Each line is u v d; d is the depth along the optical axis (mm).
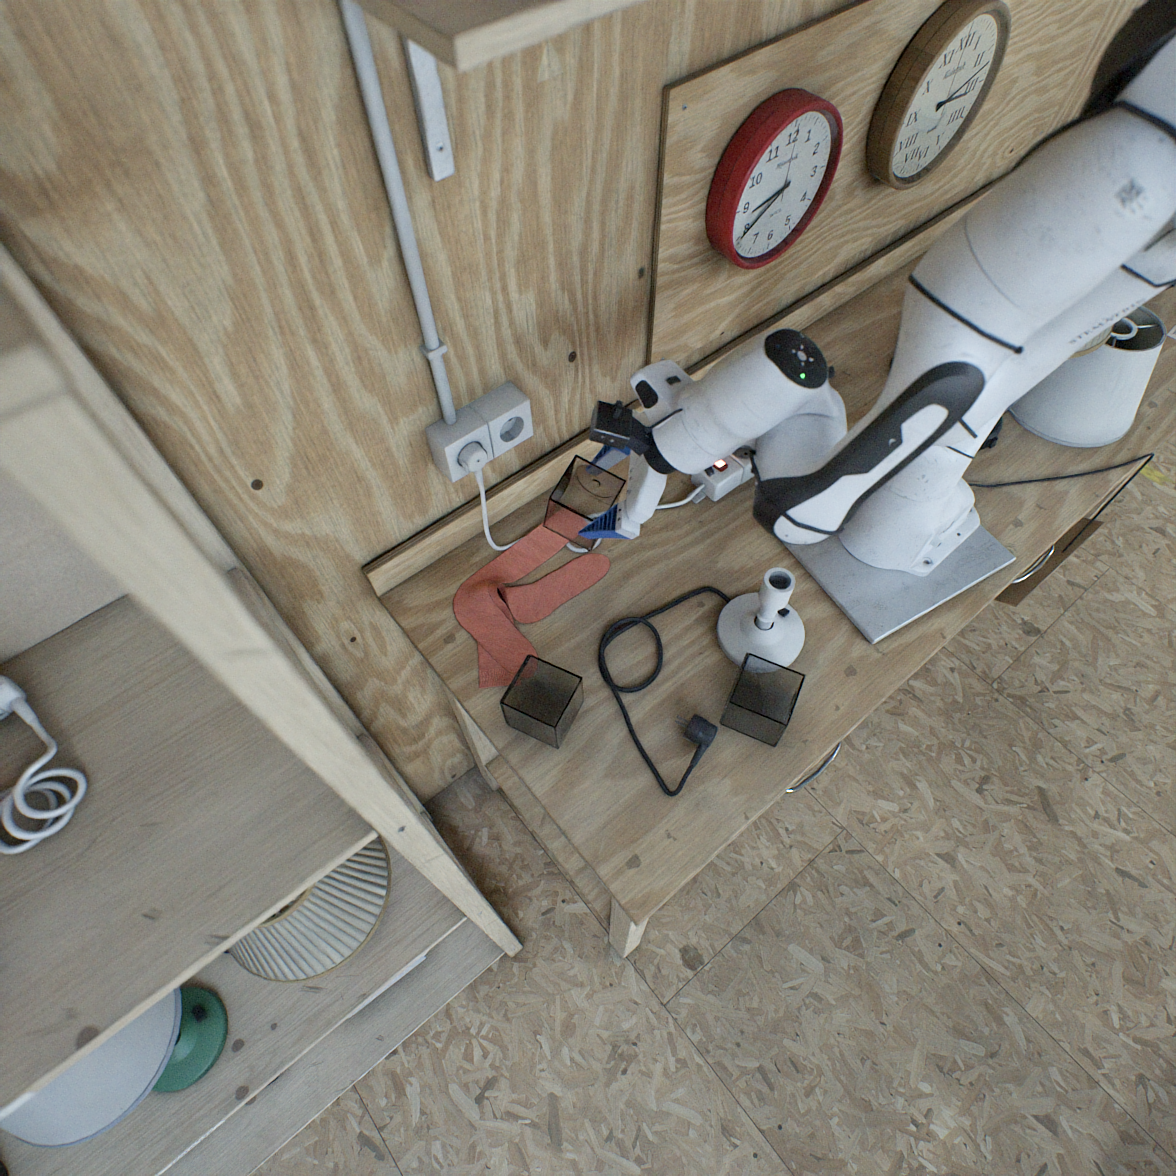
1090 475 1203
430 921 1101
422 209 743
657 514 1169
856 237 1313
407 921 1101
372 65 609
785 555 1126
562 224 874
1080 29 1339
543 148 788
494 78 702
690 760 944
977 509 1169
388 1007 1480
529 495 1173
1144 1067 1517
